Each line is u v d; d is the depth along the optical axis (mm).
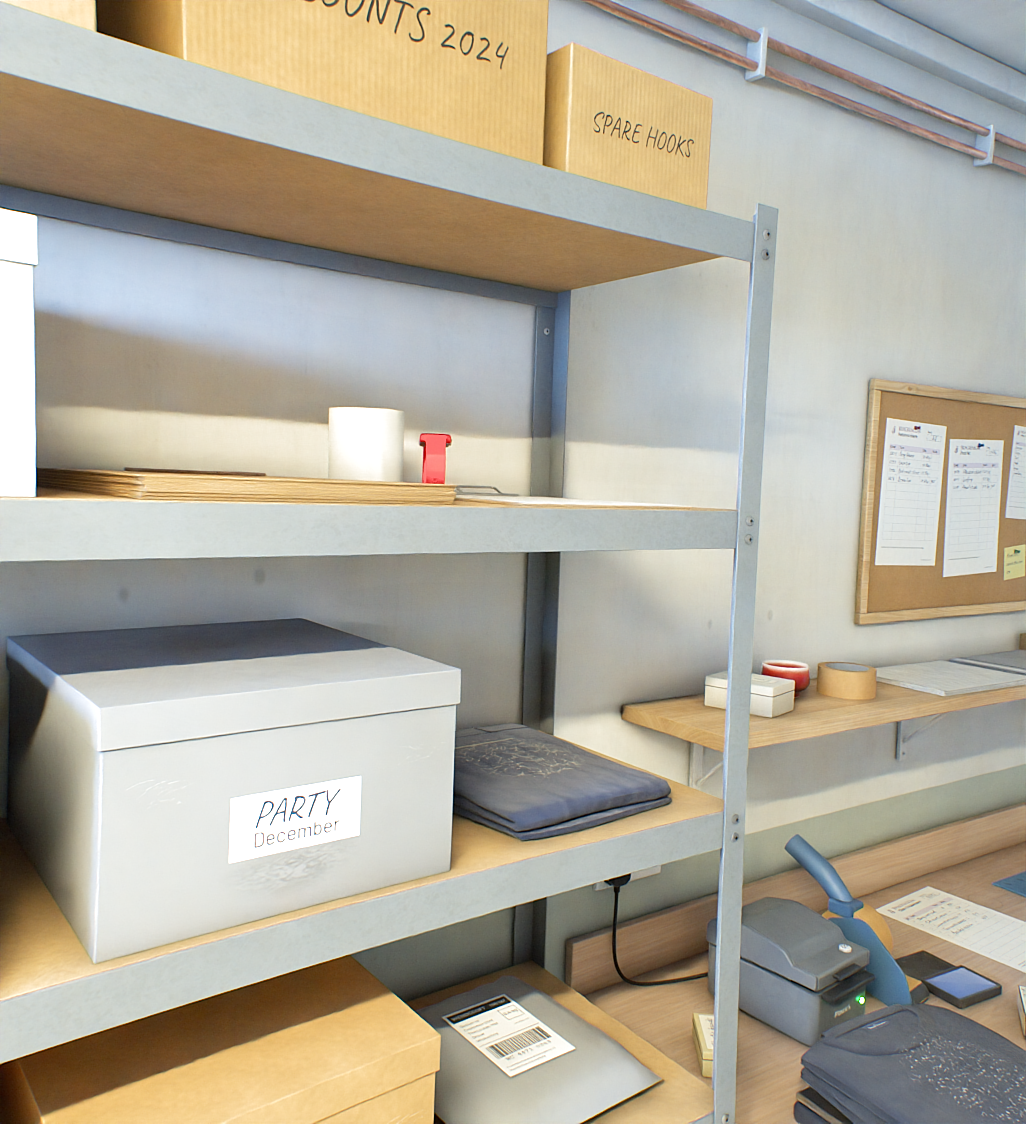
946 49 1960
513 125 995
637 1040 1350
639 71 1099
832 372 1904
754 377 1156
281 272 1240
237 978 837
